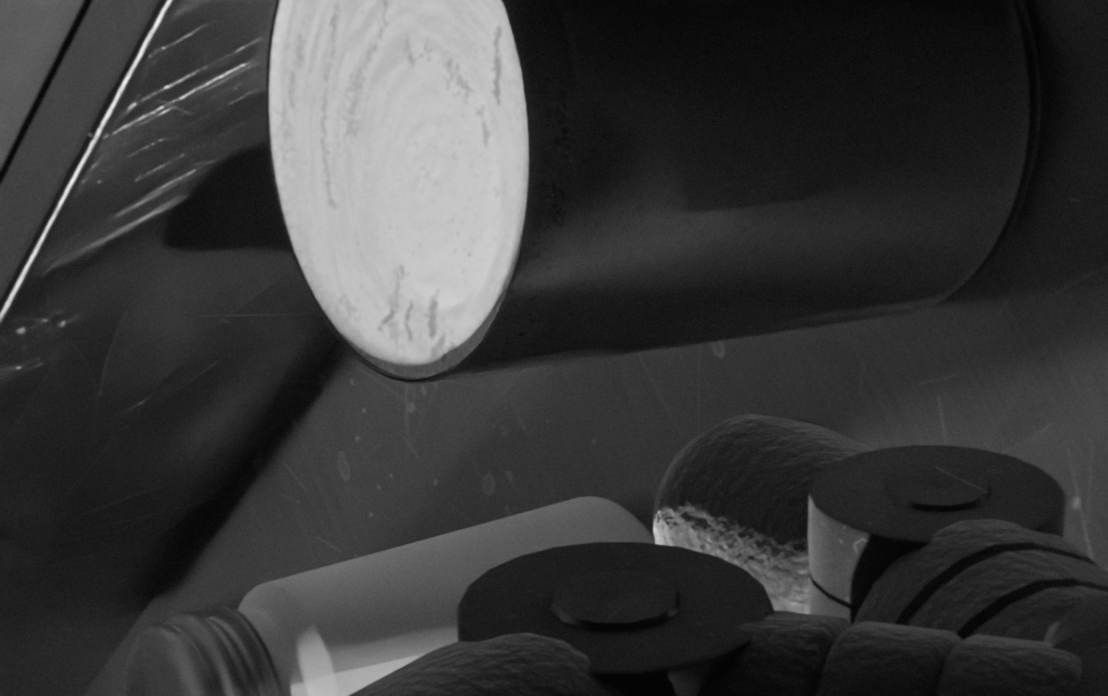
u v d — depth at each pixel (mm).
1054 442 454
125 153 535
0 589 715
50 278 570
